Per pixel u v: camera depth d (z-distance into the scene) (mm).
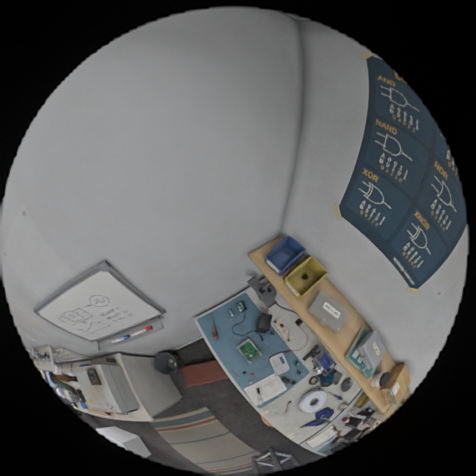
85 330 346
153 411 400
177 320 782
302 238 615
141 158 220
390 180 197
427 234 121
